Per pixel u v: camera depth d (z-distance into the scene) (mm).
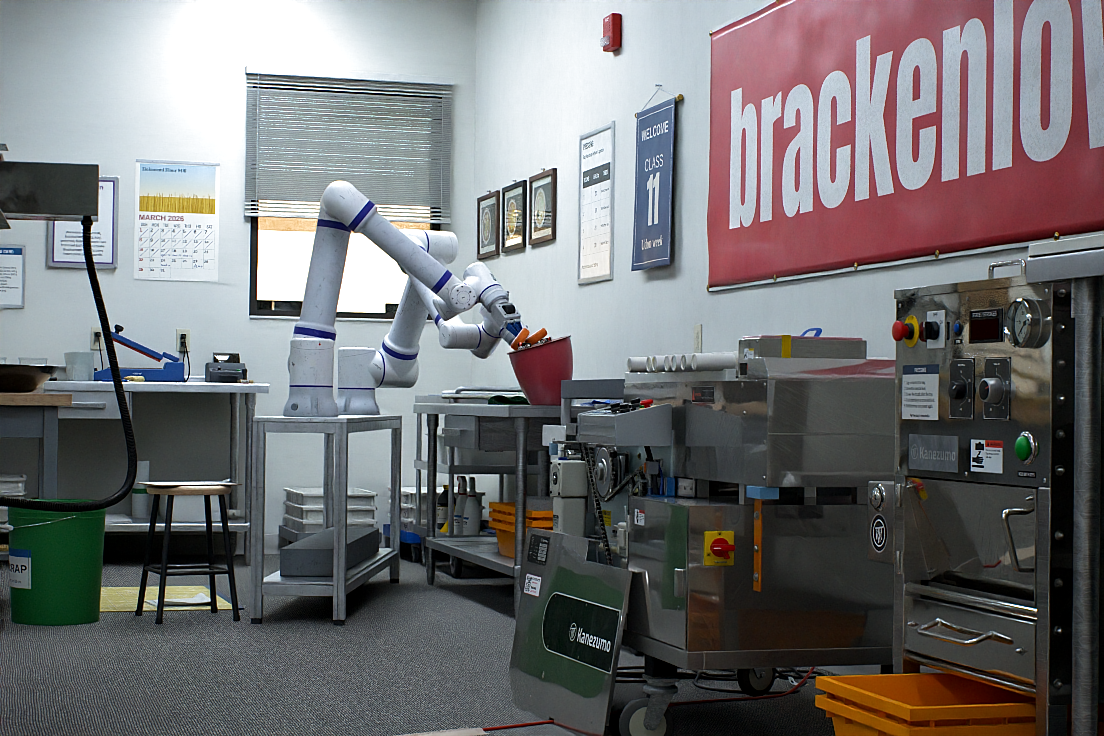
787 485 4062
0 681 5349
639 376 4860
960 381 3547
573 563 4819
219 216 9817
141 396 9699
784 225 6161
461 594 7931
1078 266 2995
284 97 9876
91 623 6744
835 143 5800
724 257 6661
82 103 9635
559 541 4939
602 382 6329
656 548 4360
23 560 6673
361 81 10029
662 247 7215
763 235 6330
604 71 8049
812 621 4247
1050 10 4628
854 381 4107
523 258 9223
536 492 8936
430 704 5053
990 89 4901
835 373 4098
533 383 6998
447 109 10122
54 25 9601
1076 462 3083
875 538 3890
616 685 5436
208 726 4668
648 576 4410
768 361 4073
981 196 4936
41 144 9577
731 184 6611
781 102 6204
